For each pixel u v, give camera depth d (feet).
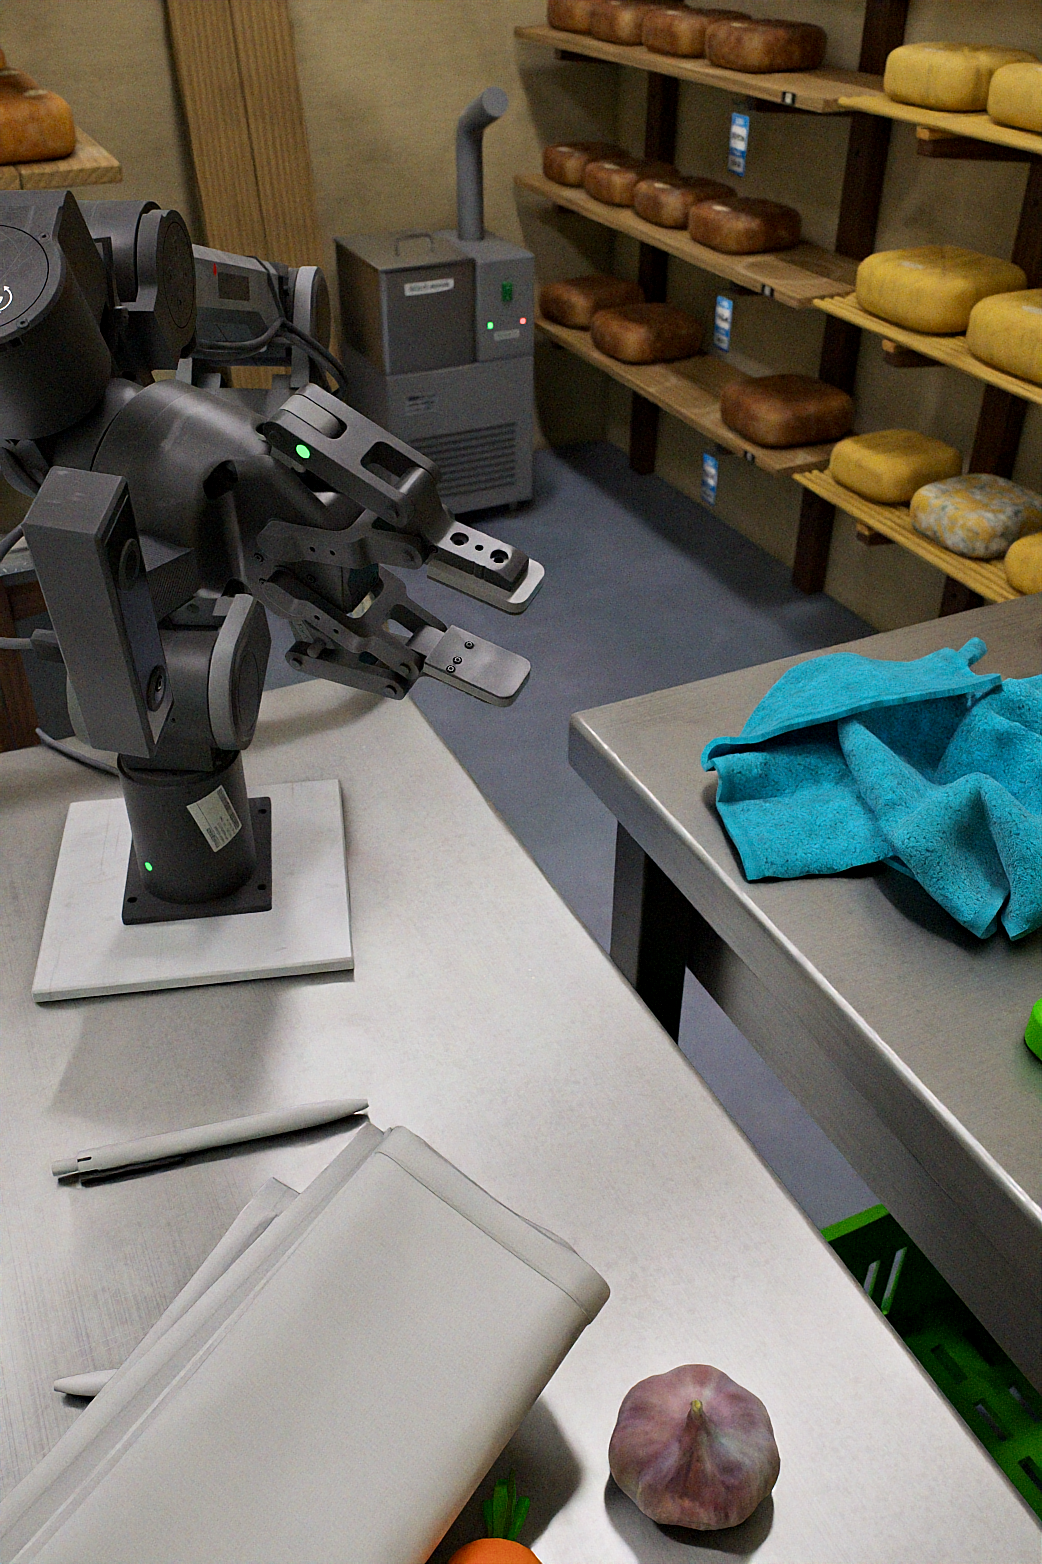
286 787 2.652
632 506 10.687
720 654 8.729
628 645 8.830
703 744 2.595
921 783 2.317
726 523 10.416
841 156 8.160
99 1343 1.697
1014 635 2.950
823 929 2.151
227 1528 1.351
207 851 2.280
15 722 7.123
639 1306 1.740
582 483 11.075
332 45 9.228
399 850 2.533
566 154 9.670
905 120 6.288
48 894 2.429
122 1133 1.976
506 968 2.266
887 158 7.801
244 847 2.348
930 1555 1.481
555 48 9.140
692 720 2.666
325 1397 1.424
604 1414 1.619
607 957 2.292
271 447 1.583
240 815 2.310
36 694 8.341
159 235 1.736
